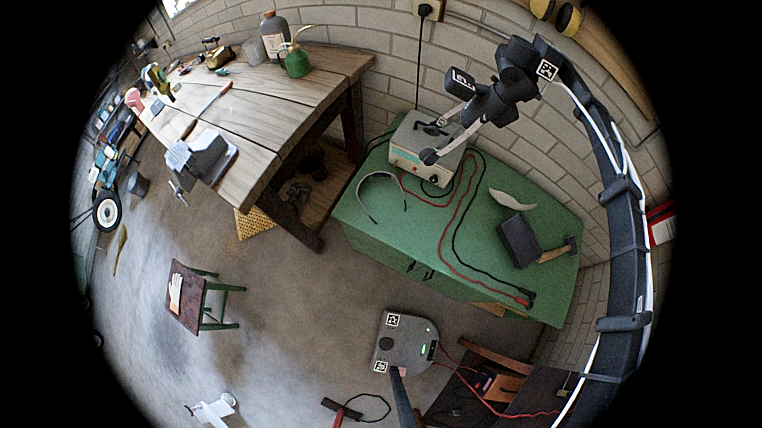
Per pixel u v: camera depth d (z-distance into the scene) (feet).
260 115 1.785
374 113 3.163
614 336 0.208
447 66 1.861
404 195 2.435
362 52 2.102
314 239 3.696
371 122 3.395
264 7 1.674
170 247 4.255
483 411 2.635
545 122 1.690
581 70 0.857
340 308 3.945
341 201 2.416
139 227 4.432
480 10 1.047
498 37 1.218
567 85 0.543
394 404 3.268
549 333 3.297
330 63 2.029
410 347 3.235
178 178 1.238
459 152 2.123
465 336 3.717
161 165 5.204
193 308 2.473
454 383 2.938
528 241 1.907
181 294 2.528
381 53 2.084
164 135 1.857
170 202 4.695
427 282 3.385
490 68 1.593
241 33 2.256
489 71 1.632
